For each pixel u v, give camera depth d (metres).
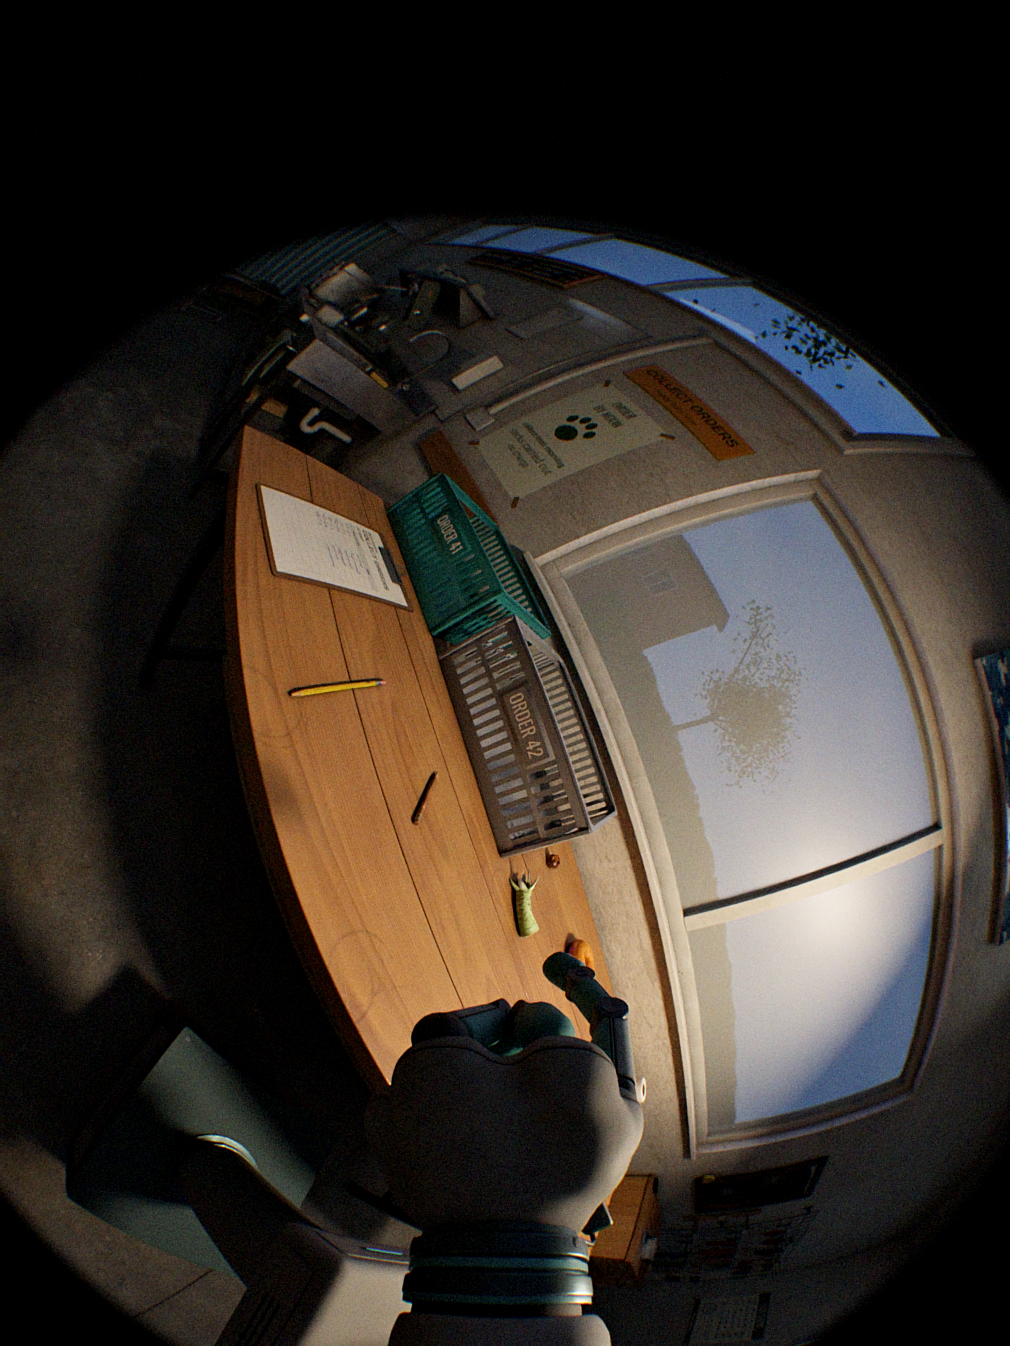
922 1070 0.472
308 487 0.425
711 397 0.476
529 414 0.765
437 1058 0.108
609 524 0.791
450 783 0.579
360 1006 0.322
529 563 0.894
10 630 0.286
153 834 0.718
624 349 0.502
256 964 0.889
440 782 0.556
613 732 0.969
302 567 0.390
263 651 0.325
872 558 0.463
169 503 0.728
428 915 0.450
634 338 0.450
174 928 0.708
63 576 0.411
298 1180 0.476
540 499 0.853
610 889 0.999
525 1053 0.115
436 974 0.428
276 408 0.899
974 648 0.301
